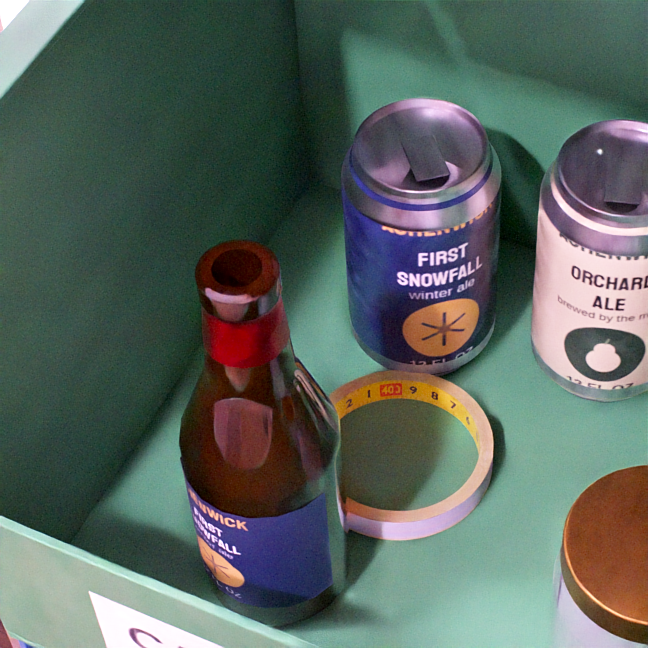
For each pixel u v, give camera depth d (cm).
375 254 67.9
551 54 69.4
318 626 66.7
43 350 62.1
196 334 75.4
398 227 66.0
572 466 71.0
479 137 67.3
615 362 69.8
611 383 70.9
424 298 69.1
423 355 72.0
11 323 59.2
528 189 76.1
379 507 70.2
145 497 71.1
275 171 78.1
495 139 74.7
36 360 61.8
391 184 65.8
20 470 63.3
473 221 66.4
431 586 67.6
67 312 62.9
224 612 56.6
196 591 68.0
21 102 55.1
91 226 62.6
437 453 71.8
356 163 66.7
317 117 79.0
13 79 51.6
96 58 58.8
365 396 73.3
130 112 62.6
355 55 74.7
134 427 72.2
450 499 68.5
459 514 68.9
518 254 79.0
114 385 68.9
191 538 69.6
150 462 72.2
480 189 66.2
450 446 72.0
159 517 70.4
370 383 72.8
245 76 71.4
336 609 67.1
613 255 64.7
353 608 67.1
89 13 57.4
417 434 72.5
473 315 71.1
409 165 66.4
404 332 71.0
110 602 59.8
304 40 75.5
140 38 61.5
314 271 78.9
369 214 66.4
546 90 71.1
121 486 71.5
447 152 66.8
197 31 65.7
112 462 71.1
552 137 73.0
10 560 61.3
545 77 70.5
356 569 68.3
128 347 69.0
